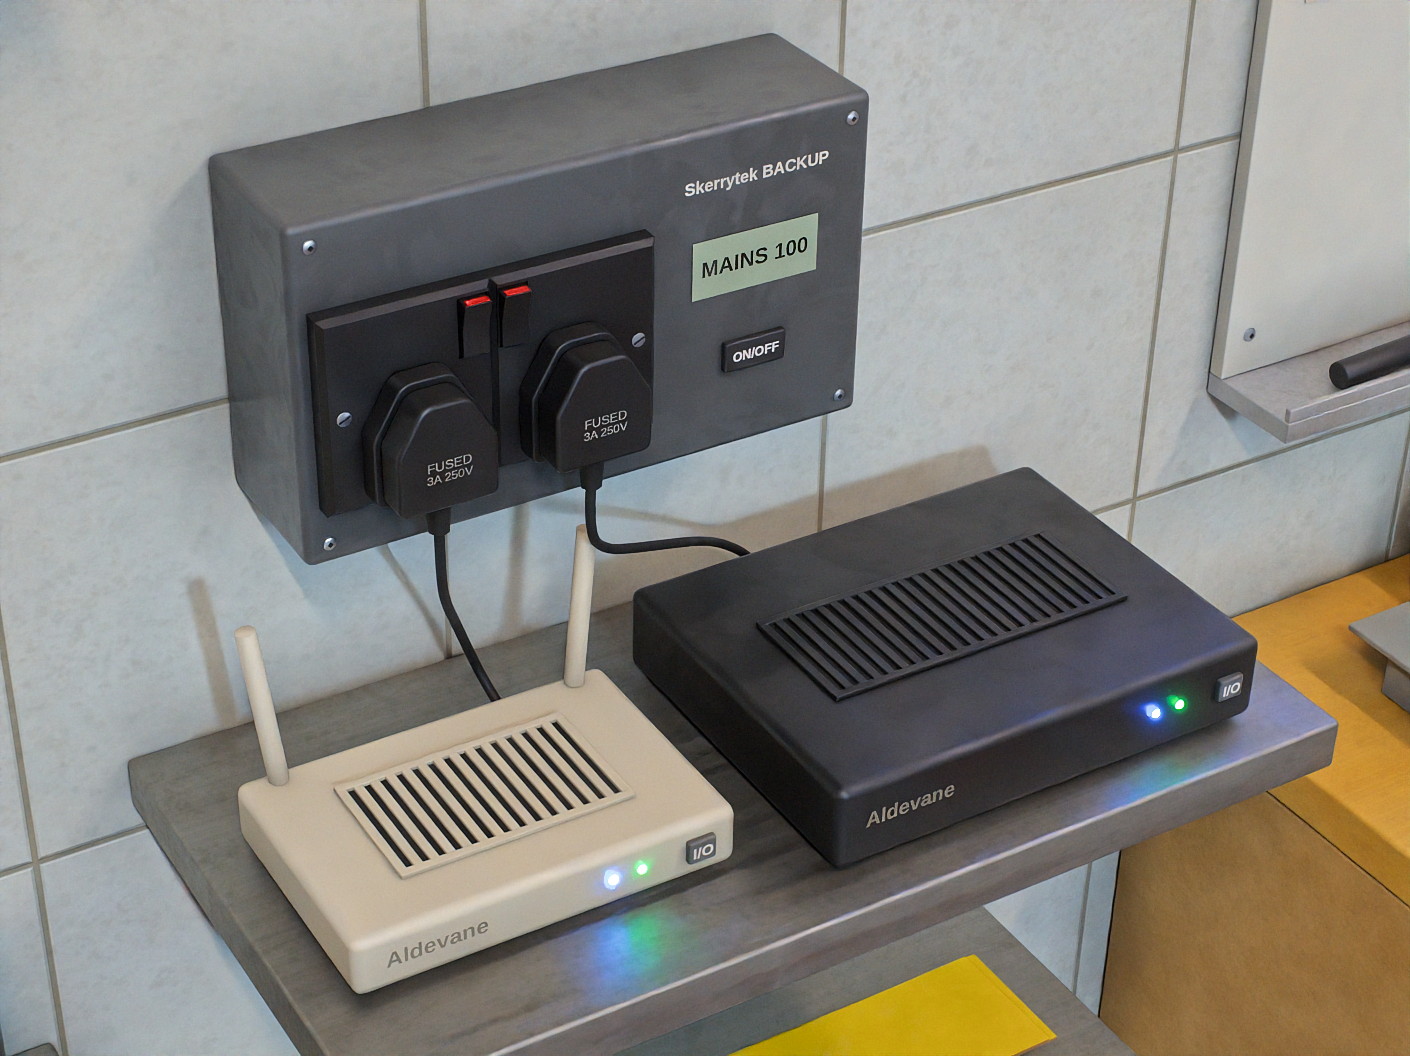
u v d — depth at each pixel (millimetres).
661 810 1080
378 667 1205
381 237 1007
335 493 1040
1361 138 1361
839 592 1191
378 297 1017
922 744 1098
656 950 1057
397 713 1186
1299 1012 1448
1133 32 1260
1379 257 1413
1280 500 1485
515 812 1077
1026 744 1115
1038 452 1364
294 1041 1040
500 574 1216
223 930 1089
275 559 1147
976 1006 1436
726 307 1111
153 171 1029
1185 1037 1552
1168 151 1310
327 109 1056
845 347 1156
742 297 1113
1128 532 1430
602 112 1074
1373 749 1405
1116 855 1563
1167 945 1542
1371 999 1390
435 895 1034
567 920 1072
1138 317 1355
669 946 1060
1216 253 1362
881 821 1090
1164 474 1423
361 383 1021
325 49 1043
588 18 1099
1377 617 1449
